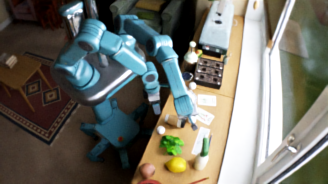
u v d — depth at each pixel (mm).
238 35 1738
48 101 2250
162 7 2606
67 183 1683
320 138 499
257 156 999
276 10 473
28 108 2182
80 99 1034
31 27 3313
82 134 2005
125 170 1790
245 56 1532
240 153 1049
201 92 1332
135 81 2448
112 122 1788
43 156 1831
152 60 2674
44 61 2690
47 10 2864
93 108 1609
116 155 1878
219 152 1077
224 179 964
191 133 1150
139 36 974
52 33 3134
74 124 2074
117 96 2309
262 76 1380
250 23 1843
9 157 1787
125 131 1736
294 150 604
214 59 1530
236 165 1007
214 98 1299
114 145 1654
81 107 2210
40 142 1924
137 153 1896
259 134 1088
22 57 2111
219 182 955
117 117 1821
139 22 1025
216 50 1504
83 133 2012
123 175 1760
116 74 1118
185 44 2479
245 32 1739
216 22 1469
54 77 1127
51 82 2437
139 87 2391
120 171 1782
